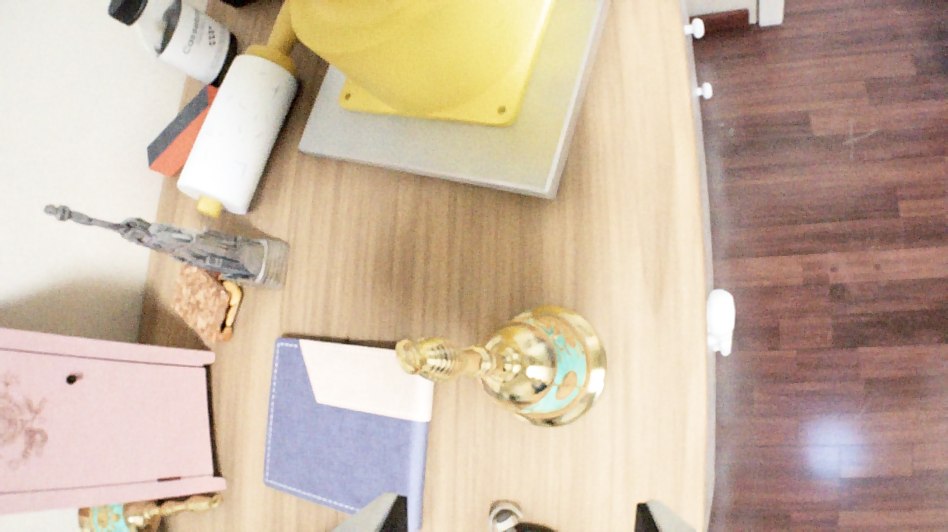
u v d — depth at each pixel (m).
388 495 0.094
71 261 0.365
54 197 0.353
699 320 0.235
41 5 0.334
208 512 0.337
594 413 0.246
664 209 0.252
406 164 0.305
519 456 0.256
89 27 0.375
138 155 0.425
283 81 0.351
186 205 0.417
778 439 0.951
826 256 0.984
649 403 0.236
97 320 0.383
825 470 0.899
